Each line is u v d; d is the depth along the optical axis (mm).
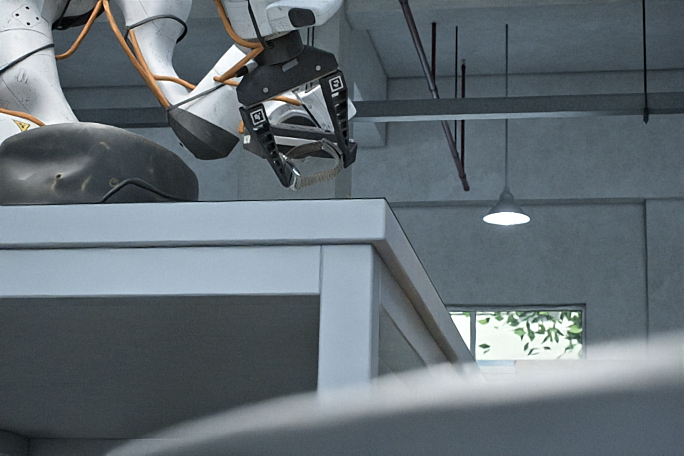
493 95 12427
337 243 1141
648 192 12033
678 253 11942
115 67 12531
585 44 11759
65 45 12065
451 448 80
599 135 12205
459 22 9776
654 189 12030
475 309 12330
